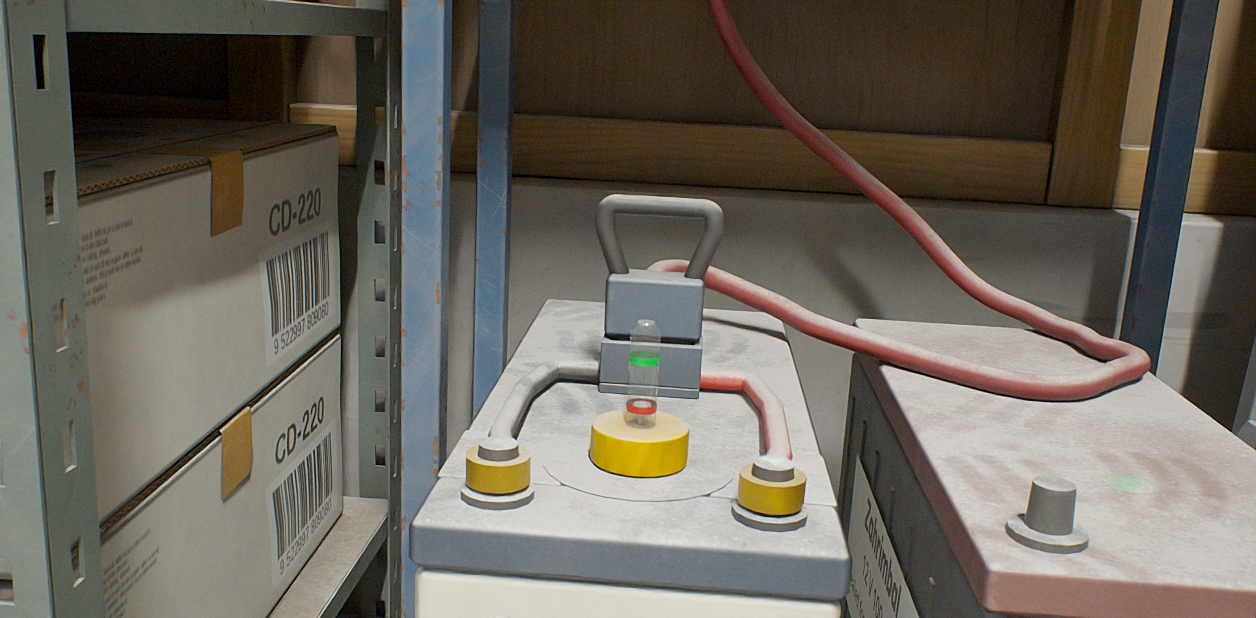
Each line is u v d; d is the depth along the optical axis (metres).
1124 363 0.686
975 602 0.468
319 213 0.867
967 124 1.018
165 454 0.617
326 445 0.918
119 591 0.574
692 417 0.602
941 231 0.964
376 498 1.068
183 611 0.656
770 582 0.452
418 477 0.701
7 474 0.436
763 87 0.876
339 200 1.003
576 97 1.042
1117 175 0.994
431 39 0.637
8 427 0.432
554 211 0.989
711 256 0.624
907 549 0.595
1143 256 0.858
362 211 0.957
